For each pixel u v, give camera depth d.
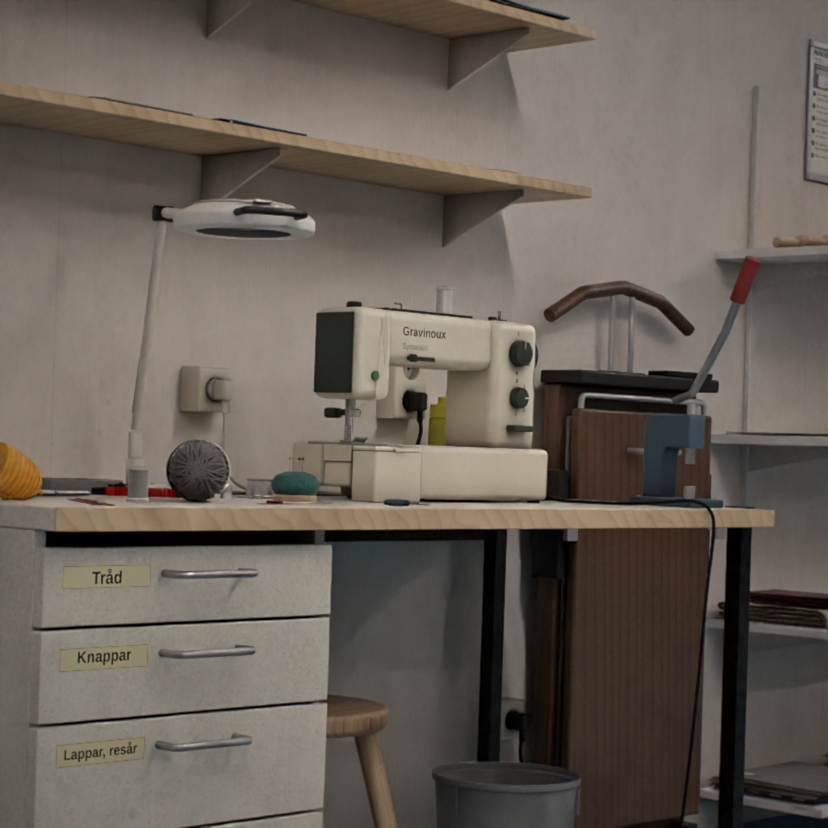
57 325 3.082
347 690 3.524
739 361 4.335
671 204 4.160
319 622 2.654
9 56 3.015
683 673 4.011
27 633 2.358
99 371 3.139
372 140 3.551
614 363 4.034
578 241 3.951
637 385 3.886
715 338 4.272
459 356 3.165
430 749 3.673
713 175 4.261
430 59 3.651
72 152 3.098
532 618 3.868
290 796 2.622
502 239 3.794
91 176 3.123
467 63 3.645
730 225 4.306
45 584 2.346
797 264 4.275
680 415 3.332
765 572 4.412
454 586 3.713
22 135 3.033
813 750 4.553
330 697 3.121
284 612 2.610
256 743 2.579
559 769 3.537
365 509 2.675
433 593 3.674
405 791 3.628
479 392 3.228
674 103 4.163
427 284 3.653
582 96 3.954
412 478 3.022
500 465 3.176
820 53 4.535
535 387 3.866
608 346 3.954
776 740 4.450
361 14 3.492
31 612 2.355
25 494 2.502
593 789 3.817
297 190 3.427
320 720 2.657
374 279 3.558
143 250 3.196
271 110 3.383
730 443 4.222
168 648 2.476
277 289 3.397
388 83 3.577
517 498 3.209
